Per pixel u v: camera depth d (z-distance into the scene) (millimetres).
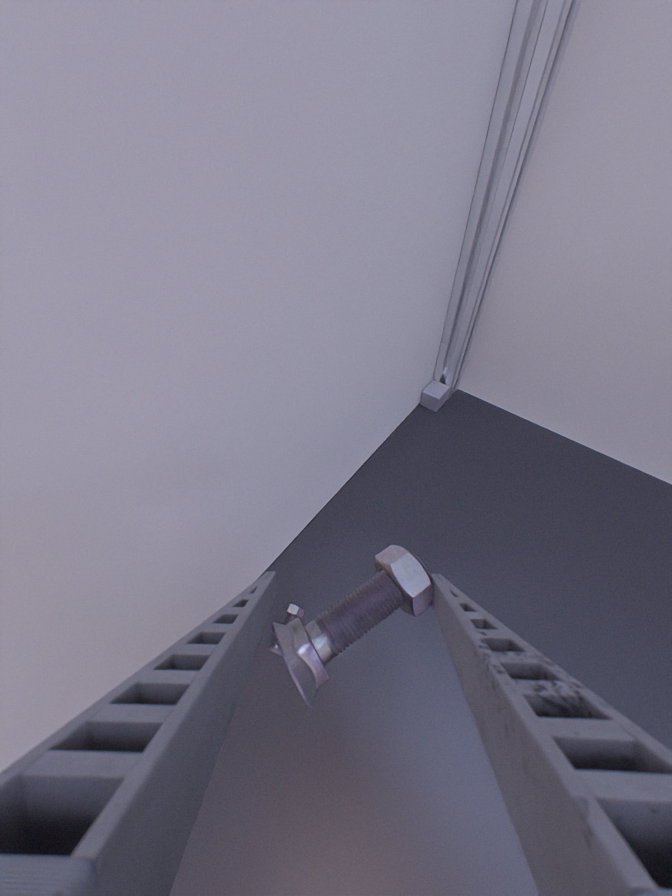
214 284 187
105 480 196
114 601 253
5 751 245
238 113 155
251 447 289
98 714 56
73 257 135
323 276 252
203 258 175
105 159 128
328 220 228
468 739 332
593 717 58
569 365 461
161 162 142
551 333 449
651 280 349
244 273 199
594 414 484
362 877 286
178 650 74
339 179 218
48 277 132
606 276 371
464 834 296
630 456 491
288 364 271
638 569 415
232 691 77
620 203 327
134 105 127
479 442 548
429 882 282
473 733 335
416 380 536
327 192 216
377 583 114
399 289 349
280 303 232
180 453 230
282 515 404
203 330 196
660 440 449
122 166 133
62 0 104
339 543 463
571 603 397
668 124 279
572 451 525
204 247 173
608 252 356
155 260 159
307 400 320
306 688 94
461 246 414
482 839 293
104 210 135
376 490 509
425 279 383
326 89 182
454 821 301
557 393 500
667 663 357
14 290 127
